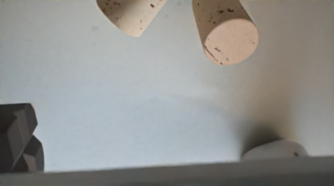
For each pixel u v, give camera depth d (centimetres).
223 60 23.0
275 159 5.6
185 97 28.9
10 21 23.4
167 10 24.5
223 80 28.5
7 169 9.5
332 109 31.9
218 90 29.0
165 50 26.2
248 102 30.1
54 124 28.6
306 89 30.2
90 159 31.2
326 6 26.1
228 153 33.2
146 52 26.1
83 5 23.5
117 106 28.4
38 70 25.7
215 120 30.7
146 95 28.2
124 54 26.0
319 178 5.0
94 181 5.4
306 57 28.4
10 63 25.1
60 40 24.7
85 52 25.4
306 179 5.0
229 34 22.0
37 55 25.0
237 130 31.7
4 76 25.6
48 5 23.2
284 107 31.0
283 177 5.1
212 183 5.1
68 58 25.5
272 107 30.8
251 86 29.2
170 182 5.2
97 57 25.8
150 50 26.1
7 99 26.7
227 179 5.2
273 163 5.5
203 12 22.8
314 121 32.4
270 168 5.3
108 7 21.5
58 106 27.7
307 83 29.9
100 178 5.5
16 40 24.2
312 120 32.3
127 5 21.3
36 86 26.4
